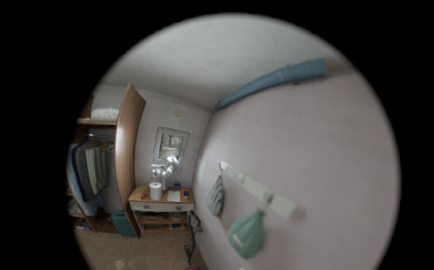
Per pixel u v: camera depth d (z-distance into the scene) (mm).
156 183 952
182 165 1396
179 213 1402
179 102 848
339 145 144
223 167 685
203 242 1038
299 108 247
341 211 135
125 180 595
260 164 439
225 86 549
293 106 268
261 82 316
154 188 852
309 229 219
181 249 1108
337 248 109
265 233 371
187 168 1478
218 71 349
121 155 447
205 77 425
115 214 494
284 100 299
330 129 160
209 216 875
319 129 197
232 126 673
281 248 288
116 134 282
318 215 203
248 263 411
